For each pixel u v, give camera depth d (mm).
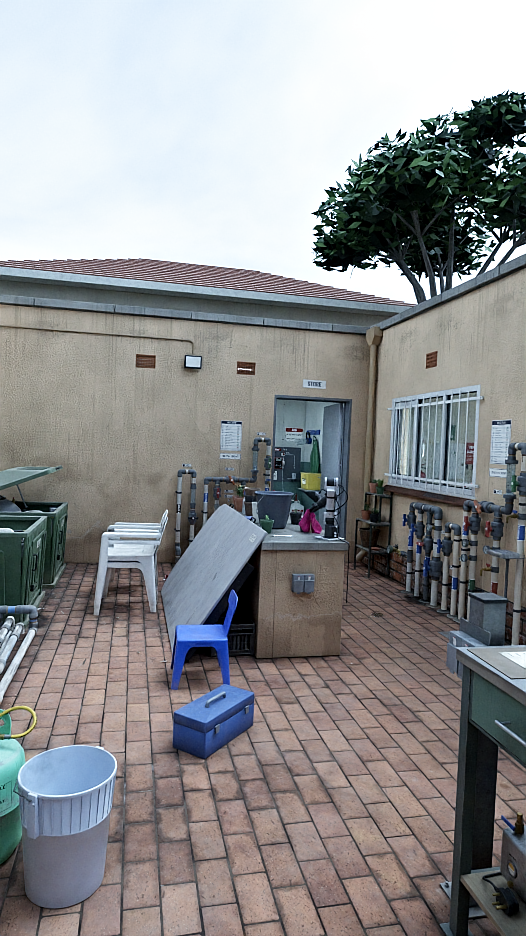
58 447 6807
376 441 7296
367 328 7507
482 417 5093
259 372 7276
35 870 1817
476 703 1697
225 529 5024
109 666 3785
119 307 6844
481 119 11519
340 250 13032
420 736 3021
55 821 1787
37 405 6740
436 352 5920
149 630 4539
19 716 3061
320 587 4106
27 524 5366
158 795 2425
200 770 2624
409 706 3371
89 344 6835
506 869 1691
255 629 4090
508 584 4669
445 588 5396
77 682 3515
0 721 3000
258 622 4021
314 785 2543
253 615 4170
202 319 7060
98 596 4873
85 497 6894
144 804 2362
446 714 3288
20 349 6678
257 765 2683
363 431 7599
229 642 4297
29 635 4135
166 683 3554
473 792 1754
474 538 4965
